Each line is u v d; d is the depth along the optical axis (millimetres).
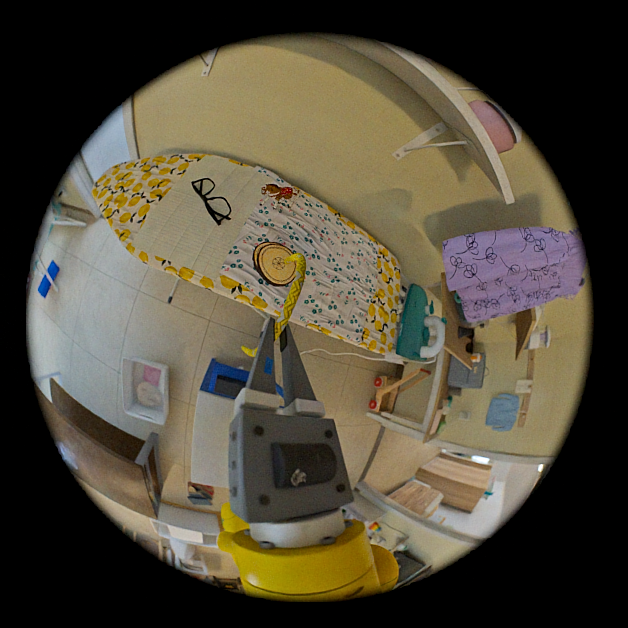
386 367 1781
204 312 1023
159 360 838
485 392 869
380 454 1705
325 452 76
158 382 807
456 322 589
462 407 1014
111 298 661
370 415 1528
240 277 298
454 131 94
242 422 77
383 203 396
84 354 474
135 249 197
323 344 1423
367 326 433
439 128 124
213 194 273
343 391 1482
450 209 306
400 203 372
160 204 216
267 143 281
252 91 125
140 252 203
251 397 97
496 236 155
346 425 1473
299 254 215
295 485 58
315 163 330
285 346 165
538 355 474
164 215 224
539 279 130
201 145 264
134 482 274
